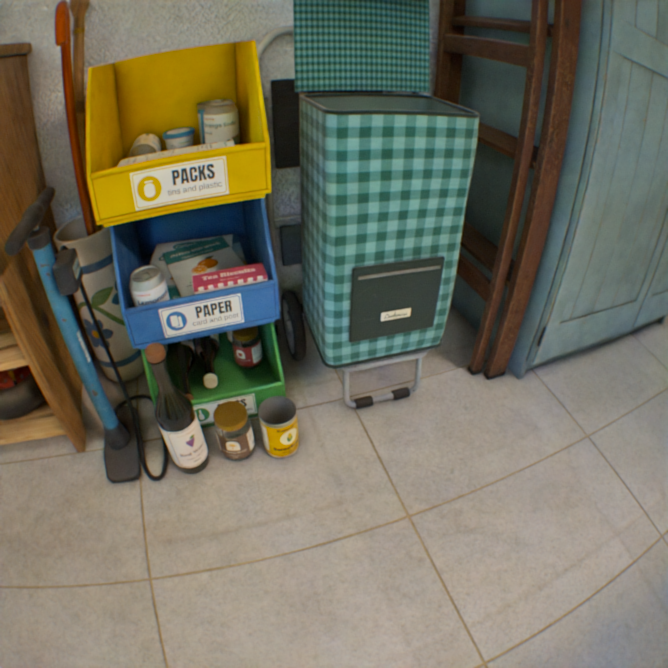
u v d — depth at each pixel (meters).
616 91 0.593
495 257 0.972
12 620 0.492
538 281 0.917
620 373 1.070
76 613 0.548
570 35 0.557
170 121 0.840
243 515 0.762
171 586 0.630
